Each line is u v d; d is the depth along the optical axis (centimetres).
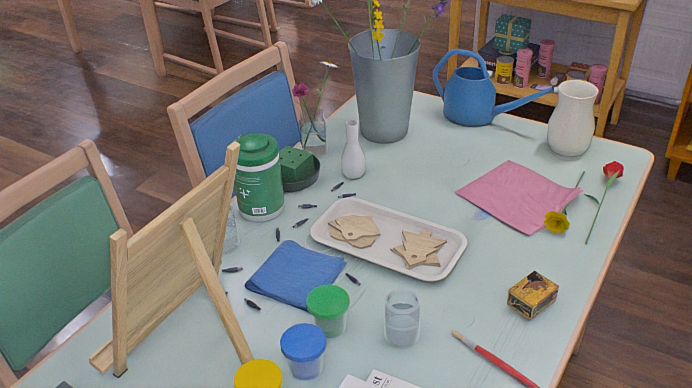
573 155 175.0
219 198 120.8
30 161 317.6
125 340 117.5
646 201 277.9
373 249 148.9
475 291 138.3
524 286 133.1
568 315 132.2
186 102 169.2
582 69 307.5
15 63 403.2
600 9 264.3
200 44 414.4
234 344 121.1
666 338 220.7
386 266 142.1
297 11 450.4
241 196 155.0
